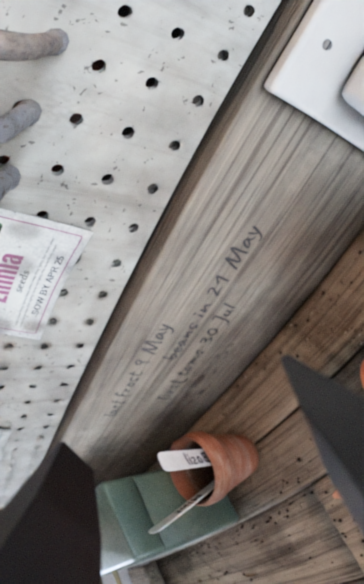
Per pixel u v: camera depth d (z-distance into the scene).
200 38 0.139
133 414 0.345
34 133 0.142
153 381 0.312
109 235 0.198
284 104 0.168
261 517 0.367
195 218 0.200
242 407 0.369
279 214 0.226
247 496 0.350
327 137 0.195
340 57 0.147
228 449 0.318
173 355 0.294
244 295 0.274
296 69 0.144
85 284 0.216
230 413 0.382
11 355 0.232
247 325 0.309
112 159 0.167
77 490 0.061
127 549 0.285
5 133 0.105
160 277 0.222
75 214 0.180
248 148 0.180
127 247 0.210
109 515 0.313
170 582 0.492
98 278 0.217
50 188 0.164
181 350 0.292
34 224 0.171
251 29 0.143
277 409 0.333
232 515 0.353
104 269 0.214
